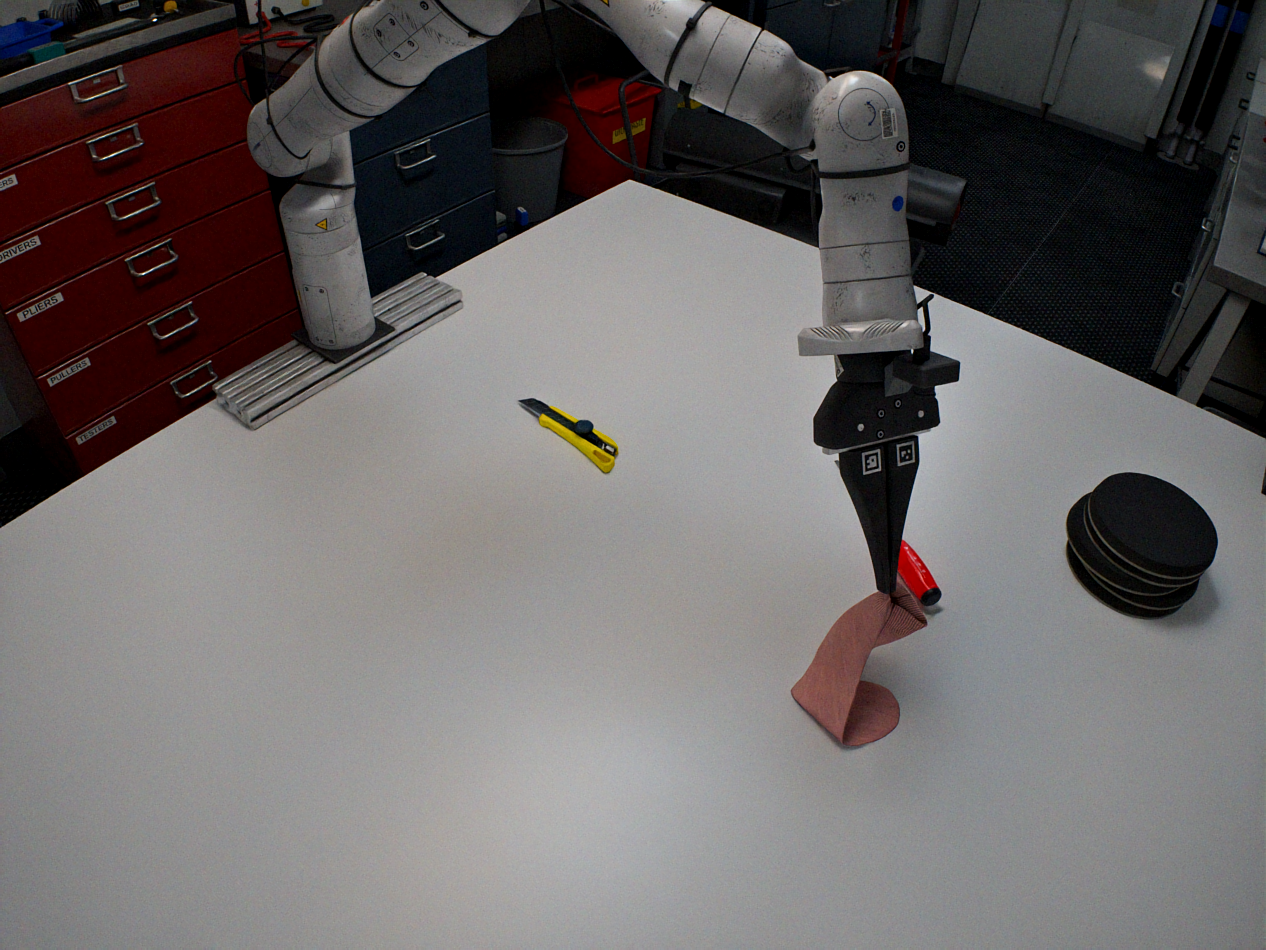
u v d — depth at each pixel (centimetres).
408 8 61.2
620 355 116.2
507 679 77.8
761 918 62.2
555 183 254.6
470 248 213.6
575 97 254.7
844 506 95.9
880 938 60.9
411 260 198.8
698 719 75.3
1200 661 80.3
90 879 61.0
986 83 427.3
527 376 112.1
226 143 160.0
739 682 78.3
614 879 64.3
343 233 99.8
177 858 63.2
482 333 119.3
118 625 79.9
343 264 102.1
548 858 65.4
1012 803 69.3
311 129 82.1
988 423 108.1
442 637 81.0
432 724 74.0
